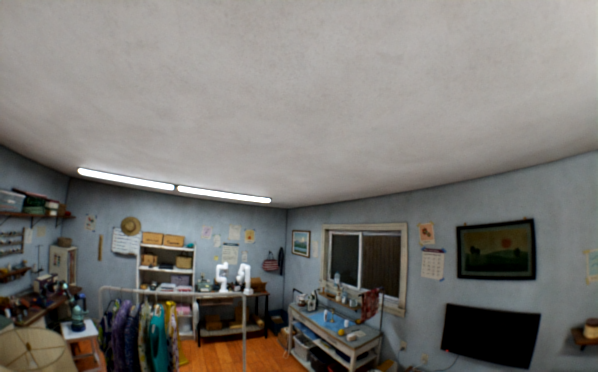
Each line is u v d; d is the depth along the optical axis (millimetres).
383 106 534
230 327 2565
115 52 301
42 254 1272
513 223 886
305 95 517
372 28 292
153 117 611
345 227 2467
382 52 344
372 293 1605
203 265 2953
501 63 274
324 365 1672
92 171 1452
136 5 212
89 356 999
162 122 652
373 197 2166
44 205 1231
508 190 966
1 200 624
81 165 1307
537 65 228
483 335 781
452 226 1325
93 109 503
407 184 1505
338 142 810
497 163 863
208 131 741
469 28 231
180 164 1208
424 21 251
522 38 193
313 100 538
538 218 741
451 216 1349
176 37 305
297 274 3279
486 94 385
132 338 705
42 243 1301
